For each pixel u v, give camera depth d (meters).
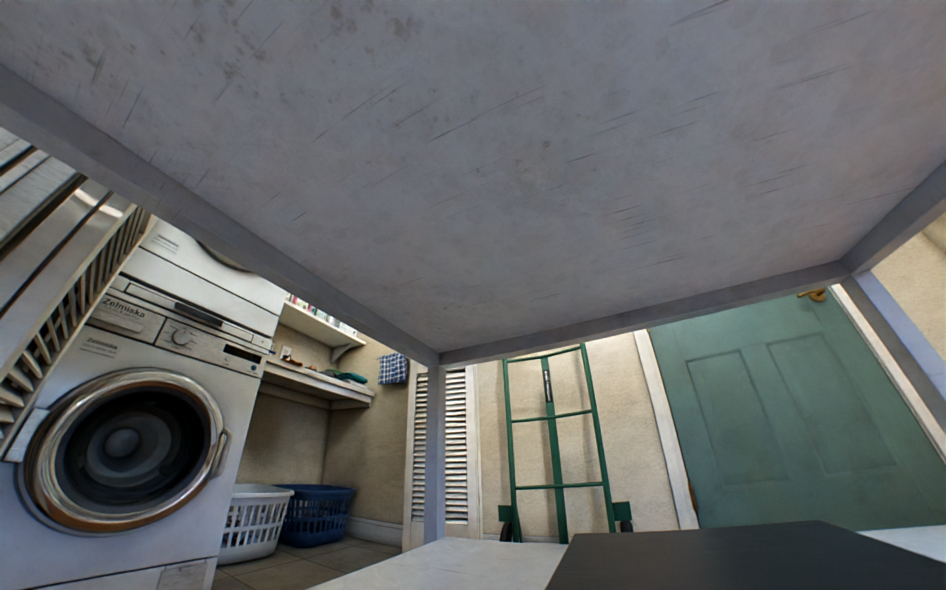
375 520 1.449
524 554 0.561
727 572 0.181
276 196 0.394
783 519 0.773
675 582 0.181
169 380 0.693
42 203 0.399
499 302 0.699
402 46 0.244
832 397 0.845
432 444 0.839
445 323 0.789
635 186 0.400
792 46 0.224
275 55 0.237
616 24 0.227
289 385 1.634
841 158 0.328
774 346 1.013
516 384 1.476
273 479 1.457
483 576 0.452
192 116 0.275
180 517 0.652
